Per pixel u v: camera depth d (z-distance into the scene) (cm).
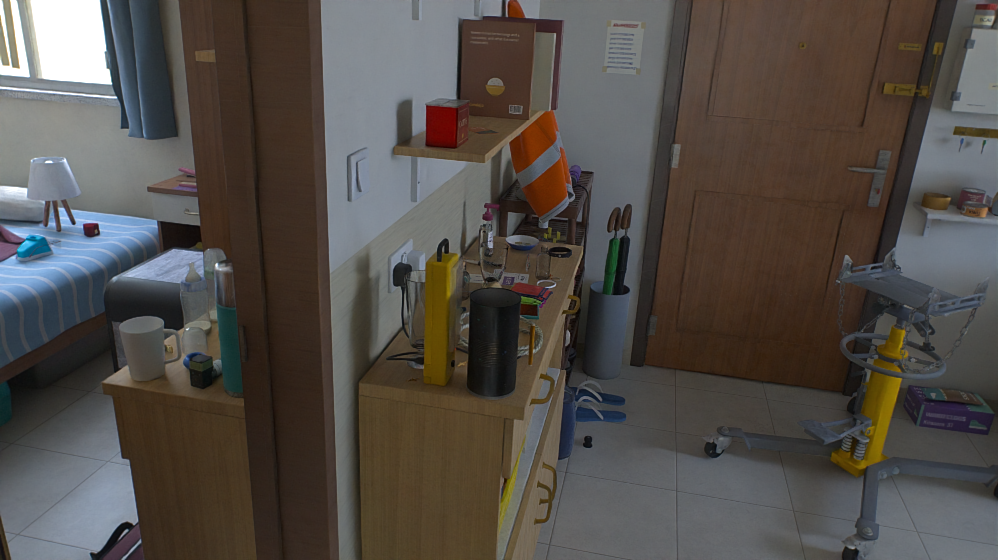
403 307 169.1
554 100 218.1
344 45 127.1
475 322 143.2
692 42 303.6
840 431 310.4
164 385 154.1
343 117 130.3
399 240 168.6
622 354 344.7
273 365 134.7
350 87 131.7
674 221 330.0
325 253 127.9
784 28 294.7
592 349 339.3
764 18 295.0
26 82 381.3
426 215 187.0
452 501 156.4
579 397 323.1
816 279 325.3
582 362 357.7
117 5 336.0
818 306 329.2
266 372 134.0
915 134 296.6
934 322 320.6
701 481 273.0
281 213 123.8
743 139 312.1
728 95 307.6
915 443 304.5
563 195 253.7
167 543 165.9
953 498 270.9
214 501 158.6
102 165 383.1
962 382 326.7
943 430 315.2
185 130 366.1
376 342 161.7
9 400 284.1
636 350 353.6
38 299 282.3
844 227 315.1
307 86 115.4
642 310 346.2
